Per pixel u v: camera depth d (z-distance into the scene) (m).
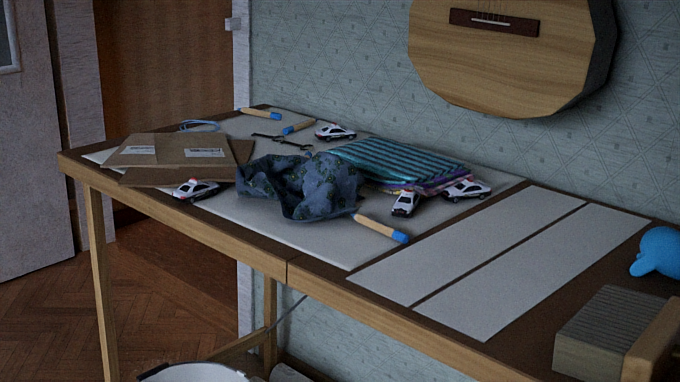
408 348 1.792
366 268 1.044
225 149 1.474
